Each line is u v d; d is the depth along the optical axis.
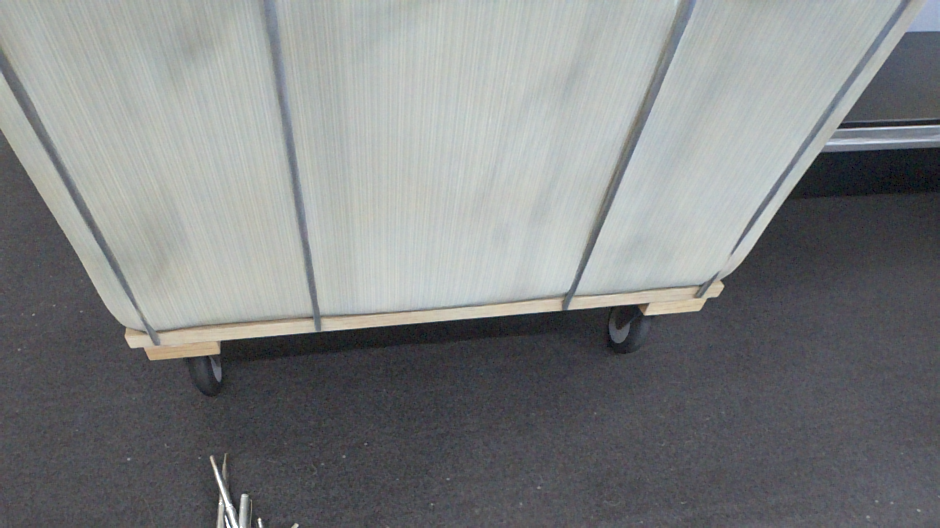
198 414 0.768
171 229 0.514
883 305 0.967
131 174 0.464
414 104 0.447
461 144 0.474
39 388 0.788
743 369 0.857
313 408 0.781
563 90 0.462
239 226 0.520
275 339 0.865
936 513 0.706
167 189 0.480
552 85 0.453
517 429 0.769
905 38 1.129
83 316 0.884
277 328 0.639
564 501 0.699
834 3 0.442
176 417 0.763
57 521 0.660
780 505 0.706
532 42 0.417
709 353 0.877
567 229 0.590
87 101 0.414
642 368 0.851
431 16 0.398
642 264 0.640
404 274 0.592
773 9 0.438
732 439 0.770
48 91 0.403
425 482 0.710
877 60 0.482
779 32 0.454
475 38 0.410
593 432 0.770
